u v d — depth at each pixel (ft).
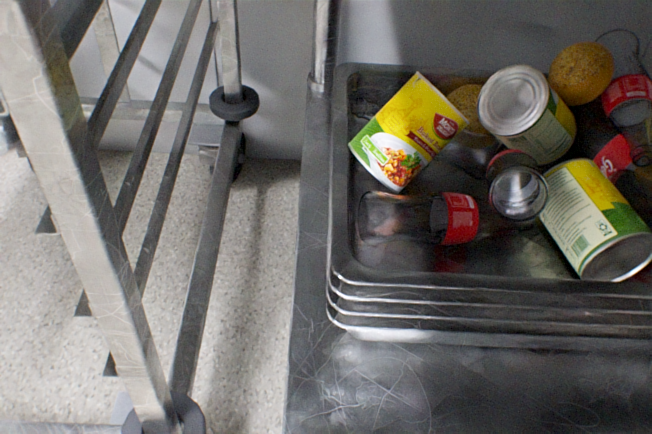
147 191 3.355
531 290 1.567
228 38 2.732
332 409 1.763
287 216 3.279
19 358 2.610
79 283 2.899
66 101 0.910
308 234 2.233
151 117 1.802
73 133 0.943
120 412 2.020
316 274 2.105
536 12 2.865
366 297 1.611
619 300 1.649
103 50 2.840
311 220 2.283
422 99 1.866
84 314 1.315
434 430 1.735
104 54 2.856
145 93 3.263
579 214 1.775
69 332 2.711
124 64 1.420
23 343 2.661
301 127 3.414
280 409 2.511
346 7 2.867
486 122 2.012
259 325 2.789
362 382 1.828
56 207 1.045
